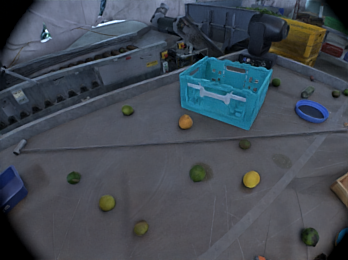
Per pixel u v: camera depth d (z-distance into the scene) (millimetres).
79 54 2159
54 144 822
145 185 637
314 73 1176
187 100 935
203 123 880
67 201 596
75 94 1659
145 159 728
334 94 980
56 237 498
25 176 680
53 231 512
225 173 657
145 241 495
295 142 750
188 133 831
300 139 761
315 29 1726
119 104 1053
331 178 600
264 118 884
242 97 743
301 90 1077
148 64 1961
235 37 2575
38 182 657
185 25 2068
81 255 462
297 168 649
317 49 1736
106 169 699
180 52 2170
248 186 585
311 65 1876
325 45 2951
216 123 875
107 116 968
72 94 1627
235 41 2610
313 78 1158
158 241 494
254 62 1302
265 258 418
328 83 1122
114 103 1061
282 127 827
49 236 499
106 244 488
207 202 577
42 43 2266
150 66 1991
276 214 528
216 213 548
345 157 664
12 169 652
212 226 518
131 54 1780
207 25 2876
